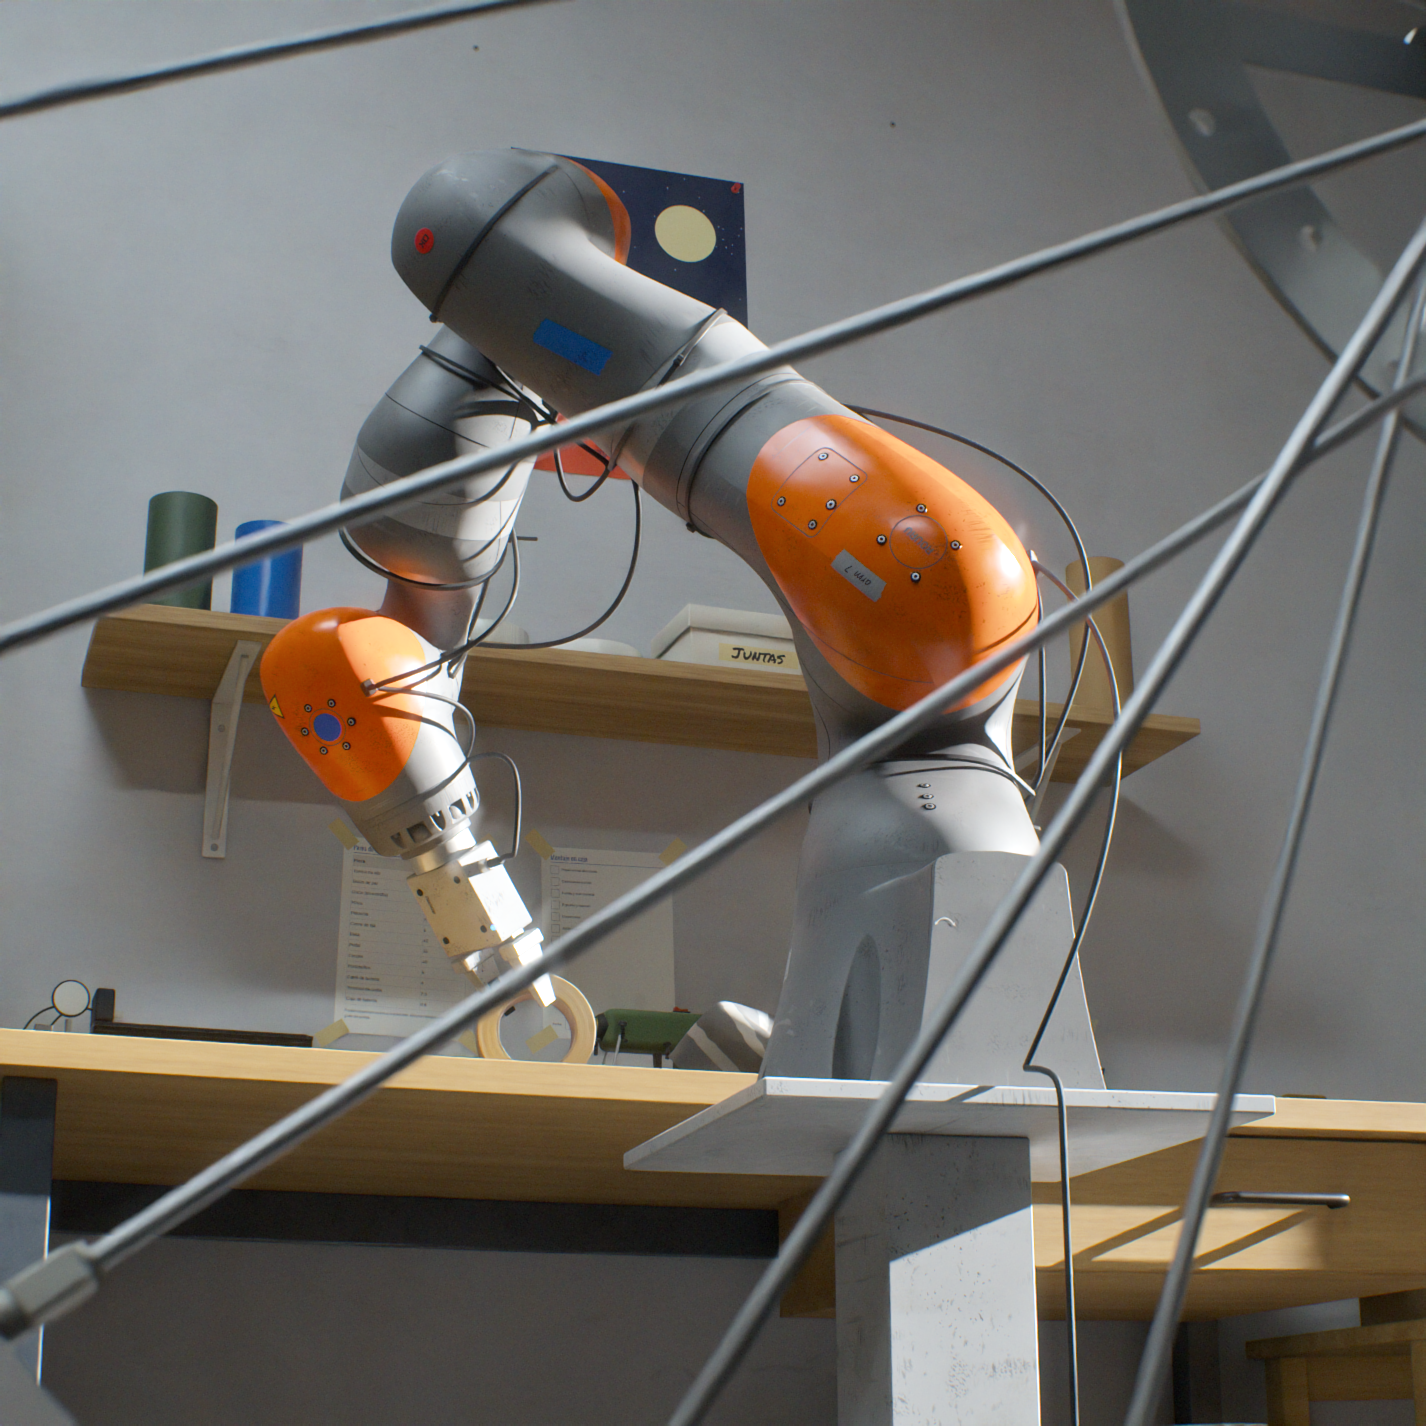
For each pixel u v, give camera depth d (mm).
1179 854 2851
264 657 1885
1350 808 2954
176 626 2300
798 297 2913
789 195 2955
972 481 2915
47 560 2501
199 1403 2294
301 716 1866
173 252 2657
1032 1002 1454
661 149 2913
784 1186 2304
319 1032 2445
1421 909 2945
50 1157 1689
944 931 1452
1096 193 3118
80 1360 2269
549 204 1700
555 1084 1788
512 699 2516
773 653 2520
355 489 1811
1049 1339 2608
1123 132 3166
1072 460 2974
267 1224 2314
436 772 1887
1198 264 3139
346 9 2827
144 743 2477
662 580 2734
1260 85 3276
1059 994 1418
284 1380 2328
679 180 2906
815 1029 1501
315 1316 2357
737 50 2997
